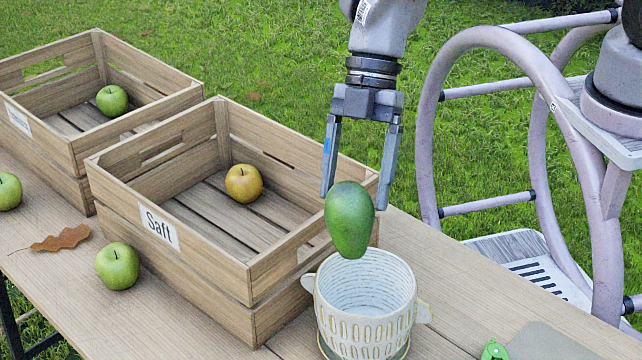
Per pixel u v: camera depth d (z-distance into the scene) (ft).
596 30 5.094
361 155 9.062
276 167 4.227
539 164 6.237
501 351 3.270
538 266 6.136
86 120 5.123
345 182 2.783
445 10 13.030
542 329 3.453
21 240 4.058
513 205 8.120
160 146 4.402
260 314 3.267
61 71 5.093
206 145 4.384
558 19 4.716
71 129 5.022
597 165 3.612
